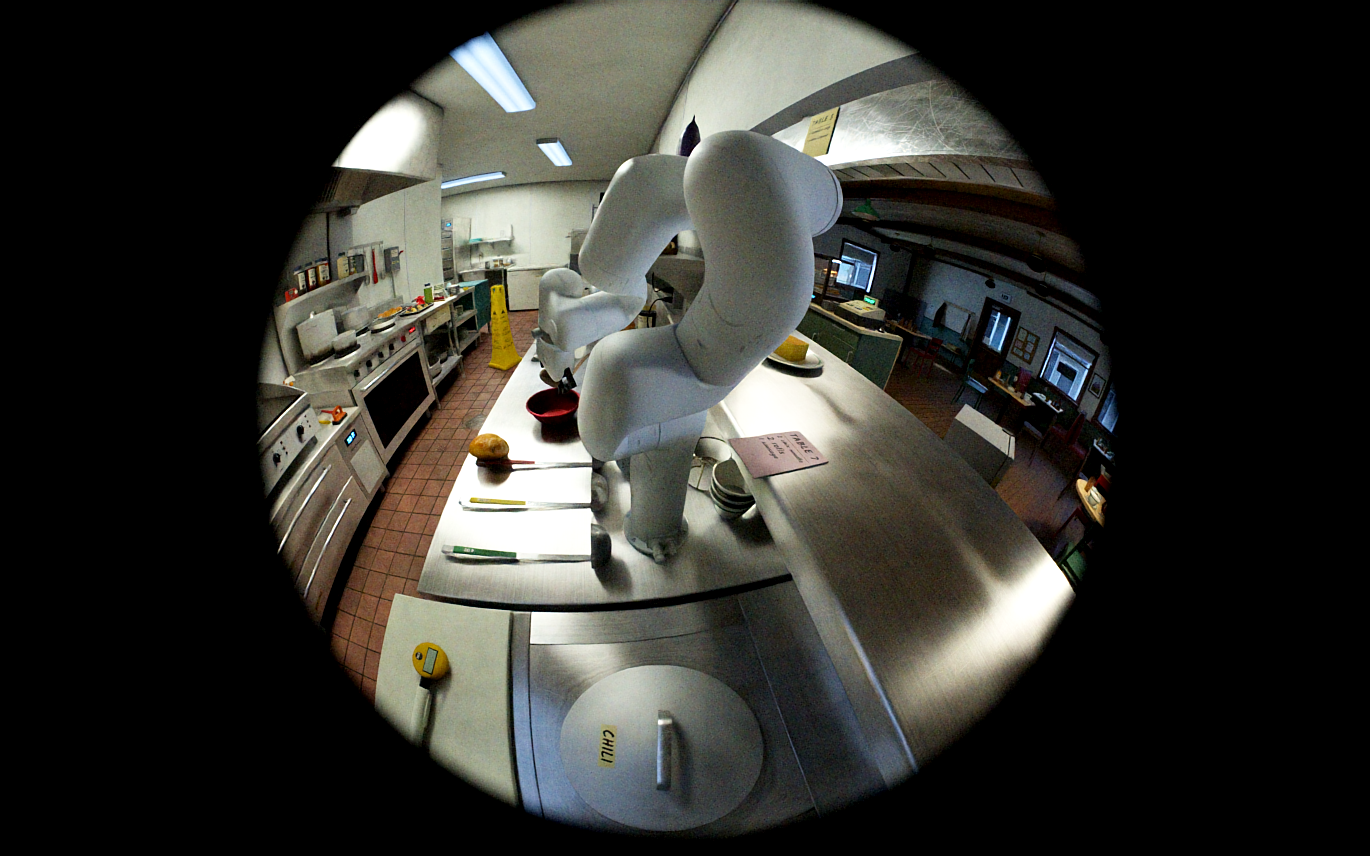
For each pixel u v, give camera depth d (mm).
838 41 194
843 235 6153
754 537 559
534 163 3041
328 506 752
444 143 1529
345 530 847
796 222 137
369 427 1209
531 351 1220
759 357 246
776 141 134
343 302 1235
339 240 1022
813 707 275
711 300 216
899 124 174
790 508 302
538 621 361
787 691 303
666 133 1772
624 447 343
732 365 253
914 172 292
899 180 2231
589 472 662
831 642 200
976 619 164
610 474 666
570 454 704
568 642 344
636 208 220
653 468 421
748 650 365
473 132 1526
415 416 1769
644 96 1411
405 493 1394
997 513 290
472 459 630
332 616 546
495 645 297
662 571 478
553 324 408
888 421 496
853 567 238
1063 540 1263
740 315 202
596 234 263
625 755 193
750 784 165
